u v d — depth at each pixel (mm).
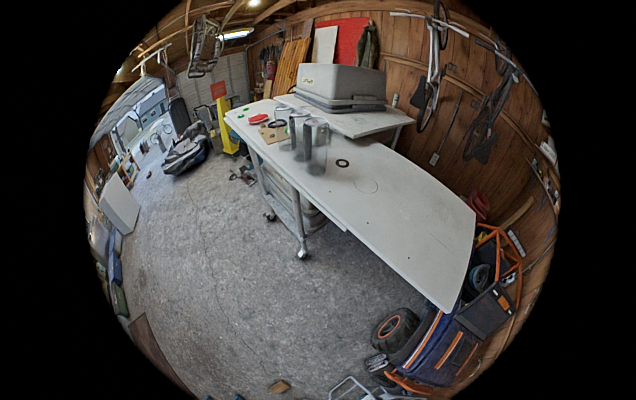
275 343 745
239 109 929
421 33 714
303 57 1932
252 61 3493
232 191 1742
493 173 983
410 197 395
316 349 739
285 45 2074
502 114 541
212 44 878
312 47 1928
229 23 1085
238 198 1672
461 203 387
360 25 1131
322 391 424
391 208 367
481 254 606
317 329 862
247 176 1812
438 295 212
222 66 2877
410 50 1014
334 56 1821
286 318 908
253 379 433
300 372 572
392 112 779
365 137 613
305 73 701
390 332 630
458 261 256
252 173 1970
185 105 2619
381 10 735
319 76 606
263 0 973
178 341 411
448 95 1057
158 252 1013
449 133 1323
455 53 600
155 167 2184
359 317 927
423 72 1113
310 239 1393
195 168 2065
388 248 296
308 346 755
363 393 372
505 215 891
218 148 2249
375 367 575
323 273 1185
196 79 2513
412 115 1607
